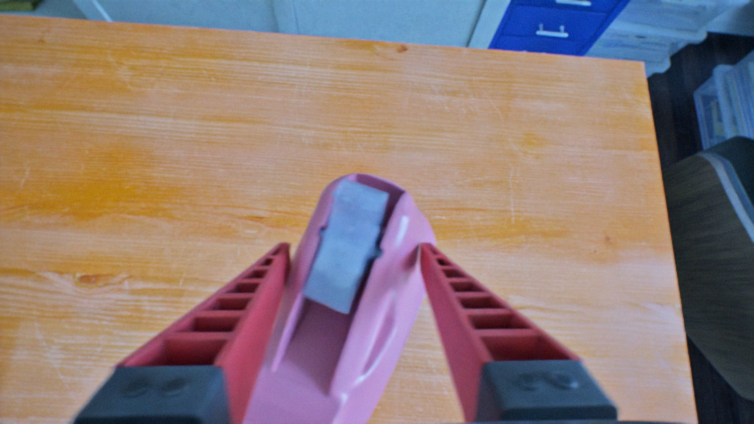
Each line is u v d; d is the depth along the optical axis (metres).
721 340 0.673
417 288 0.163
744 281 0.552
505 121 0.486
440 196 0.456
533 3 0.936
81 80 0.470
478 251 0.441
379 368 0.147
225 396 0.076
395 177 0.459
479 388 0.079
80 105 0.461
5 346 0.390
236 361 0.083
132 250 0.421
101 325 0.400
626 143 0.487
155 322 0.403
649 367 0.418
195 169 0.448
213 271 0.420
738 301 0.582
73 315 0.401
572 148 0.481
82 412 0.064
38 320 0.398
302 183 0.451
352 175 0.148
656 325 0.430
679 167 0.592
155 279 0.414
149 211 0.433
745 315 0.584
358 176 0.152
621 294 0.437
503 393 0.070
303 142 0.464
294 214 0.441
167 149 0.453
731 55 1.508
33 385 0.382
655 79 1.459
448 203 0.454
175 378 0.071
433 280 0.127
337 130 0.471
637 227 0.459
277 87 0.481
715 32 1.533
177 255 0.422
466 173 0.465
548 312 0.427
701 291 0.649
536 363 0.078
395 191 0.151
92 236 0.423
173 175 0.445
